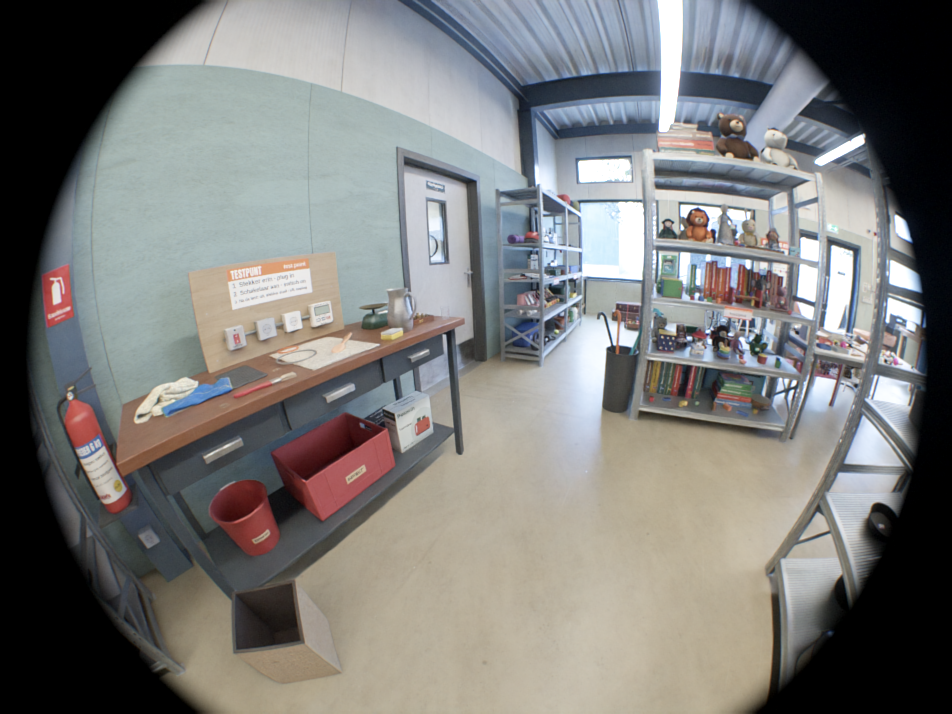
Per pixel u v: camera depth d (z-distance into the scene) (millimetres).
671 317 5395
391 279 2154
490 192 3221
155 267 812
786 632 373
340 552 1147
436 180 2556
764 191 1618
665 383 2168
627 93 2919
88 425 439
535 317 3255
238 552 871
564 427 2141
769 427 1564
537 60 2922
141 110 453
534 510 1407
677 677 489
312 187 1448
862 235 2357
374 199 1870
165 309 891
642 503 1343
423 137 2138
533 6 1711
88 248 481
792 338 1620
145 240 737
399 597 954
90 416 457
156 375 879
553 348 3982
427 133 2166
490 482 1637
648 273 1790
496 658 710
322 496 1115
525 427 2181
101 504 480
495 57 2749
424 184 2429
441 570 1090
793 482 1136
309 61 1155
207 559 572
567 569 1051
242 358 1078
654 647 636
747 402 1801
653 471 1563
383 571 1071
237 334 1008
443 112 2368
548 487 1561
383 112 1725
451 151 2489
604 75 2927
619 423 2119
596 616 820
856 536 313
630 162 4839
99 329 603
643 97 2814
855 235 2494
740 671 385
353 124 1553
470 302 3384
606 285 5907
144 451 431
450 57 2238
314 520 1121
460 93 2517
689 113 3587
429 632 813
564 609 874
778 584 595
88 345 556
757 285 1625
